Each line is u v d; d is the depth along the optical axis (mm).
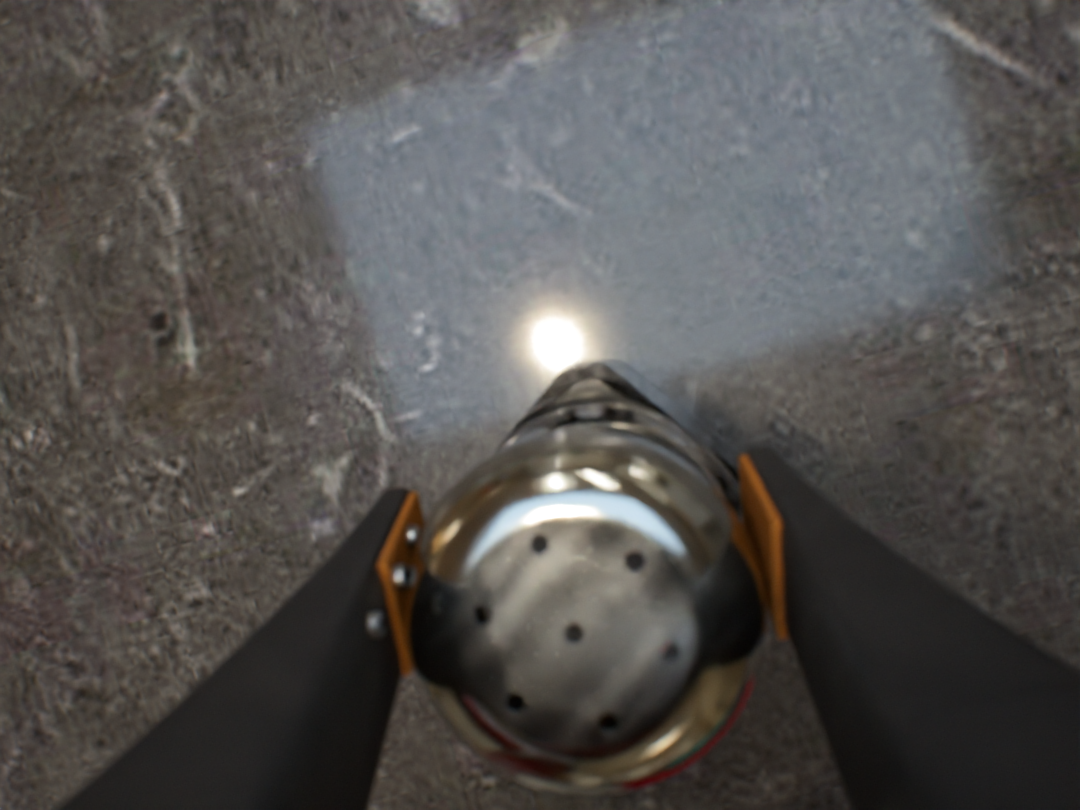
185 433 220
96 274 221
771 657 203
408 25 208
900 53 193
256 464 218
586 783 95
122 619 225
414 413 212
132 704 226
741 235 199
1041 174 190
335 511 216
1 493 228
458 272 209
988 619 71
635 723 93
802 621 89
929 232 194
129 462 223
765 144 198
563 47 203
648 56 200
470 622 95
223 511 220
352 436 214
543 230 205
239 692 76
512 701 109
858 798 73
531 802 212
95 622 226
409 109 208
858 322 197
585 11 202
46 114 221
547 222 205
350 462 214
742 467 111
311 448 216
